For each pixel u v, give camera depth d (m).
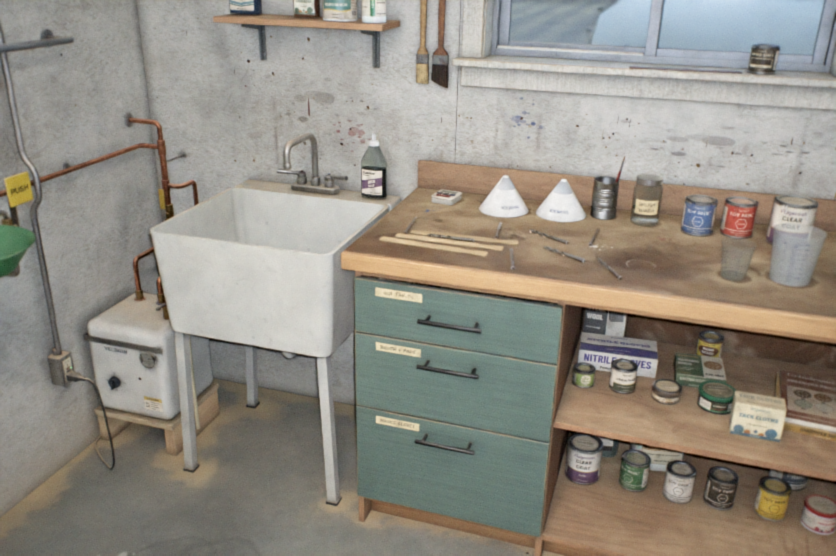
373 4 2.307
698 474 2.509
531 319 1.981
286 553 2.309
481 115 2.472
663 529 2.270
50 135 2.412
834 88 2.130
